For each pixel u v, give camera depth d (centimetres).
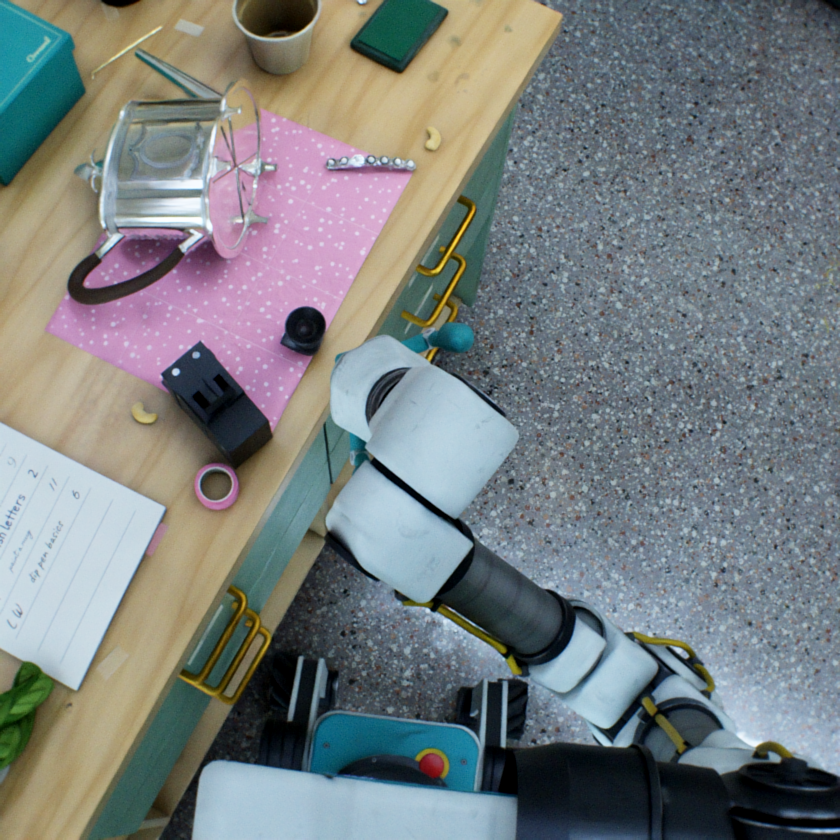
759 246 221.9
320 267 115.1
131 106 111.3
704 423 210.1
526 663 89.1
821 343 216.3
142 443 108.9
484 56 124.0
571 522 203.3
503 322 214.1
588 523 203.4
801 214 224.8
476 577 80.2
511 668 88.4
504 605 82.7
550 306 215.6
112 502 106.2
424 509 74.1
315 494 147.6
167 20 123.9
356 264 115.4
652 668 92.5
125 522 105.7
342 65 122.8
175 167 107.3
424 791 56.6
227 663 146.2
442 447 73.1
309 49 121.7
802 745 192.7
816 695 195.5
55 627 102.3
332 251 115.7
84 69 121.5
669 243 221.0
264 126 120.0
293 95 121.3
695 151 227.8
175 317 112.9
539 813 54.1
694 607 199.6
